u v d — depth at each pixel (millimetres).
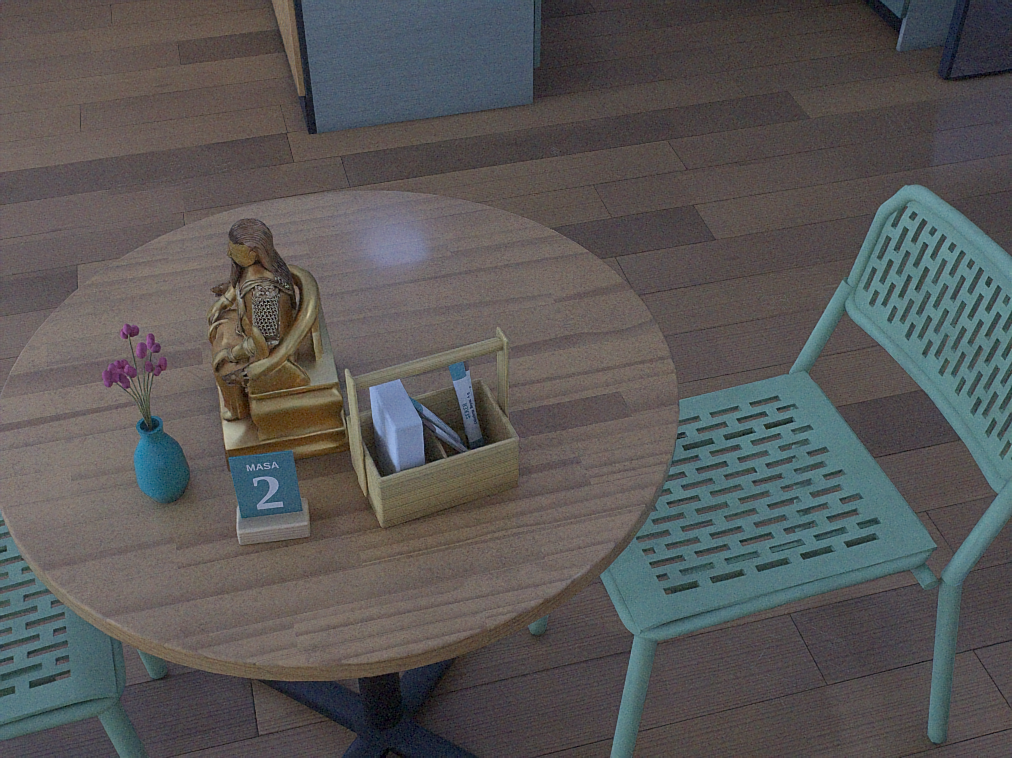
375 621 1151
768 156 3111
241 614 1157
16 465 1299
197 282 1527
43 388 1386
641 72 3426
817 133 3190
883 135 3182
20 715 1422
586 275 1536
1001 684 1972
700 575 1571
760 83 3380
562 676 1985
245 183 3026
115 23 3647
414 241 1589
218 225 1615
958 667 1996
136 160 3103
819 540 1623
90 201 2970
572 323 1468
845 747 1890
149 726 1919
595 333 1454
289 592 1176
